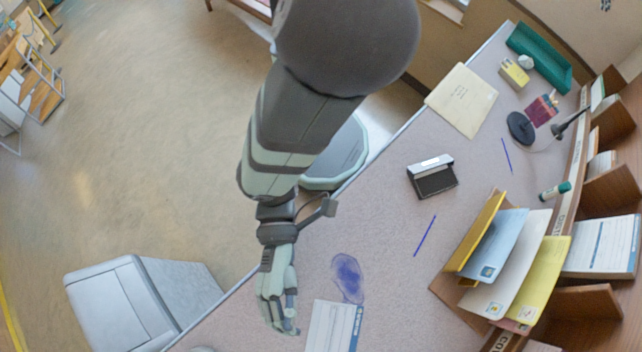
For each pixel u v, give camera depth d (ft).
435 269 1.325
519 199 1.520
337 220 1.414
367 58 0.368
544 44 2.319
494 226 1.323
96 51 6.364
